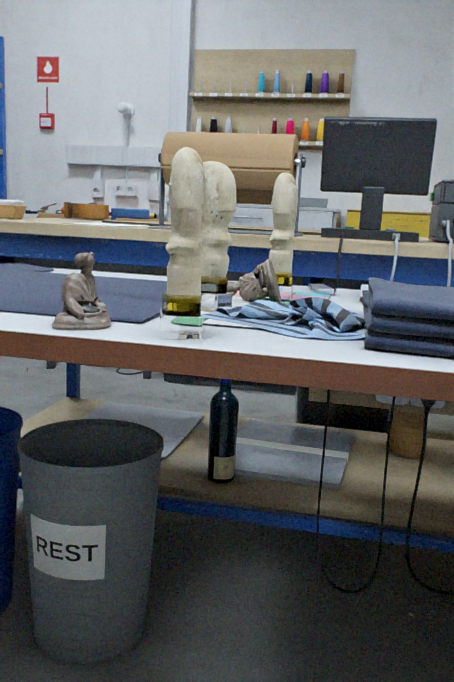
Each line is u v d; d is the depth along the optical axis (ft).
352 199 12.191
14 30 13.008
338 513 5.221
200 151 4.840
